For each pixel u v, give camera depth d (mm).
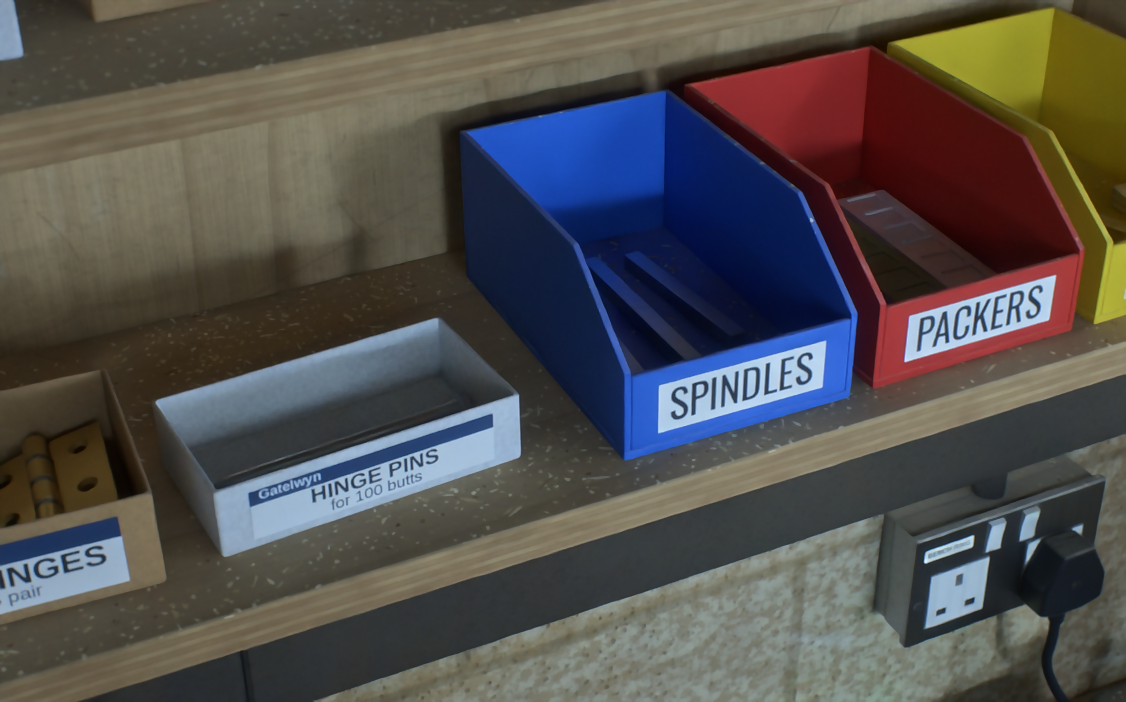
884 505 920
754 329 757
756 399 695
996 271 795
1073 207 756
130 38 533
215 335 767
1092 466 1150
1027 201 762
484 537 642
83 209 737
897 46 844
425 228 818
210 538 644
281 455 685
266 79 514
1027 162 755
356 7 553
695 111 782
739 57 850
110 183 737
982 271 788
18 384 735
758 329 757
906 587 1070
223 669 774
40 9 555
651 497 670
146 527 607
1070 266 740
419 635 817
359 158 784
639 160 815
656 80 835
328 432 698
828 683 1138
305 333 767
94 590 612
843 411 709
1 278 736
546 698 1025
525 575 829
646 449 683
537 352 744
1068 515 1099
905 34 889
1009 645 1208
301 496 638
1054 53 894
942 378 729
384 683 961
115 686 599
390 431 685
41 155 495
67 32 538
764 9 582
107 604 613
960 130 793
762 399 696
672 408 678
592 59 813
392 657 816
